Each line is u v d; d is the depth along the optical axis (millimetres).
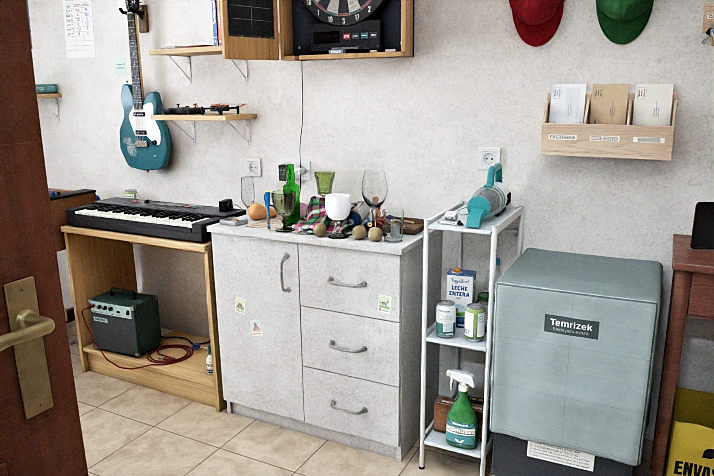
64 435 818
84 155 3151
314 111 2474
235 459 2209
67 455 825
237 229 2252
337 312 2141
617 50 1924
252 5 2254
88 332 2891
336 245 2066
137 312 2709
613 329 1695
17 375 746
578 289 1725
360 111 2381
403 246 1986
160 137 2779
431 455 2223
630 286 1738
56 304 788
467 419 2029
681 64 1851
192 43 2677
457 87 2187
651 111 1903
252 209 2373
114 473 2125
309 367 2255
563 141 1990
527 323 1808
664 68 1875
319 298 2161
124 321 2721
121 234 2547
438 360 2451
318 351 2216
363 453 2241
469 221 1868
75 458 837
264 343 2325
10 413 742
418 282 2154
